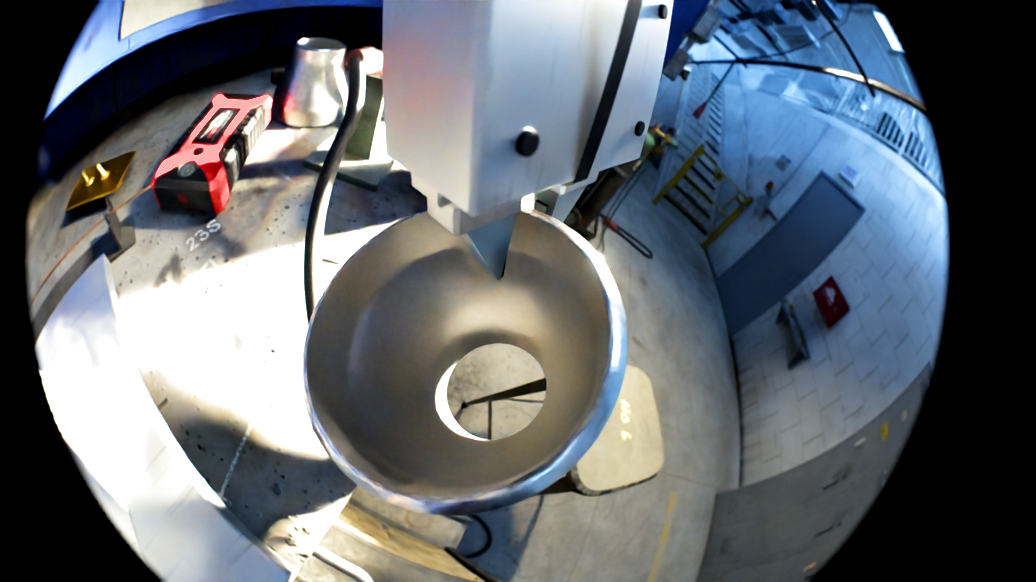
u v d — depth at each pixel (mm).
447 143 58
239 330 146
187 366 109
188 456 74
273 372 143
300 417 135
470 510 52
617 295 81
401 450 93
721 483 1115
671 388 1534
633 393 634
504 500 52
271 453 111
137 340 88
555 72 53
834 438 540
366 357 121
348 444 73
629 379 657
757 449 1215
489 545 668
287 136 281
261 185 224
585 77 60
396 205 285
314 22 629
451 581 222
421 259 138
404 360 140
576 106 64
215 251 166
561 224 102
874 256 732
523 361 1278
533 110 56
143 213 134
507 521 765
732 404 1689
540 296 134
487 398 892
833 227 1351
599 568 657
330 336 104
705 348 2001
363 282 122
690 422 1400
